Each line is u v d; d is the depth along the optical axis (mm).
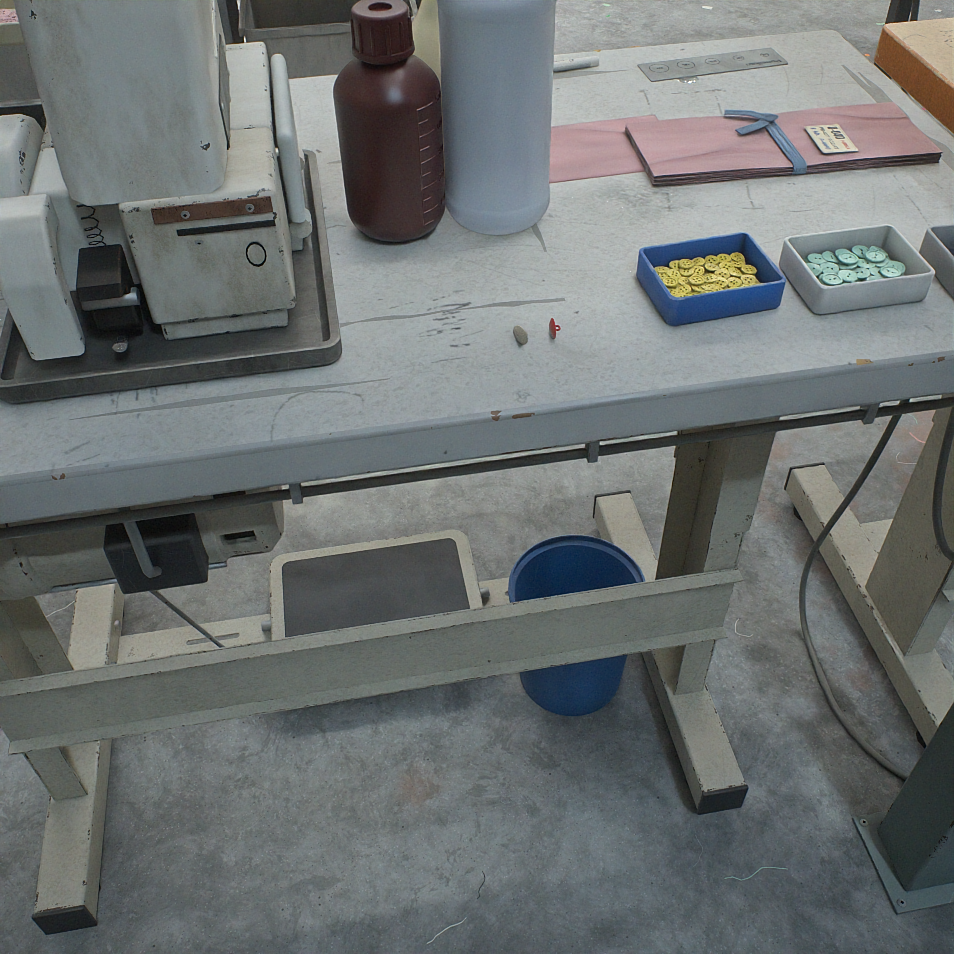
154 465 633
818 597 1490
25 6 555
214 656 1038
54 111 585
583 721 1349
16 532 695
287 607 1412
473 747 1325
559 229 812
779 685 1384
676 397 673
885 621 1366
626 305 738
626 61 1037
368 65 712
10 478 622
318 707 1371
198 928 1166
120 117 591
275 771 1305
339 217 830
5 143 636
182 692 1086
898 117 920
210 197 622
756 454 984
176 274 654
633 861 1214
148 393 676
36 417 660
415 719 1355
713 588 1128
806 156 873
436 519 1612
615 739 1330
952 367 701
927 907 1165
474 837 1238
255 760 1316
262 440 641
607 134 923
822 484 1554
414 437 655
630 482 1664
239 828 1251
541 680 1306
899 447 1713
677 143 888
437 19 788
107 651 1355
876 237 769
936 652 1334
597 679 1284
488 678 1399
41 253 610
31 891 1199
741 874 1200
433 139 745
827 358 691
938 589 1226
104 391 672
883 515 1603
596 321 725
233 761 1316
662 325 720
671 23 3014
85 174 605
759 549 1557
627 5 3119
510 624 1106
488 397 668
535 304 740
